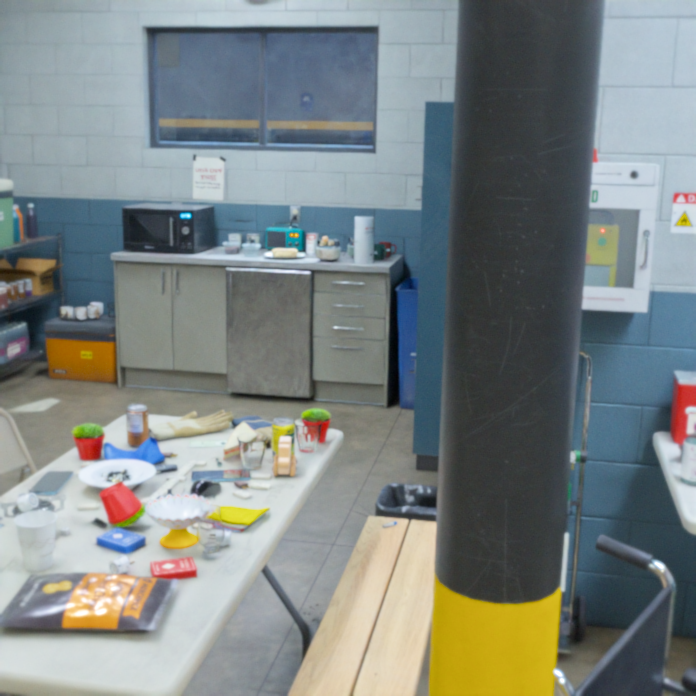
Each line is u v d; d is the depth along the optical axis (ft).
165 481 8.401
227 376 19.749
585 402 9.906
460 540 3.210
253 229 20.996
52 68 21.106
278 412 18.922
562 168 2.884
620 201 9.207
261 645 10.310
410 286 20.374
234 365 19.659
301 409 19.159
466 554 3.202
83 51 20.882
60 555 6.903
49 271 21.515
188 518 6.917
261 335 19.400
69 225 21.839
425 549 9.302
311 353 19.381
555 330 3.002
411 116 19.796
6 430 10.215
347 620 7.914
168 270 19.633
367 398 19.607
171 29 20.657
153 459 8.716
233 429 9.908
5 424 10.232
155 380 20.465
